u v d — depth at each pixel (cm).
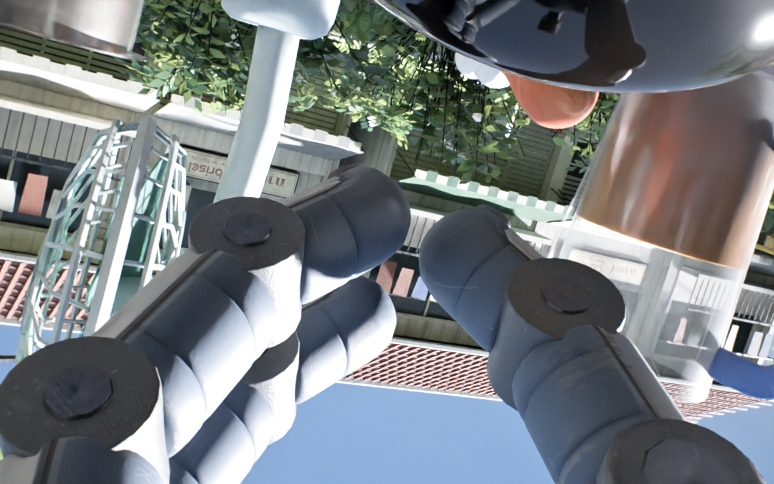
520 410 13.0
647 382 12.1
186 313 10.8
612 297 13.4
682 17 9.1
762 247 68.8
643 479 10.7
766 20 9.5
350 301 14.6
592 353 12.3
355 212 12.9
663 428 11.3
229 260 11.6
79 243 35.0
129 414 9.5
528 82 35.9
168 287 11.1
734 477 10.8
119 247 35.0
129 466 9.2
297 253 12.0
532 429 12.6
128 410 9.5
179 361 10.4
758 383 52.4
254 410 12.9
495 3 9.4
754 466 11.0
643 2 8.9
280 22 39.1
